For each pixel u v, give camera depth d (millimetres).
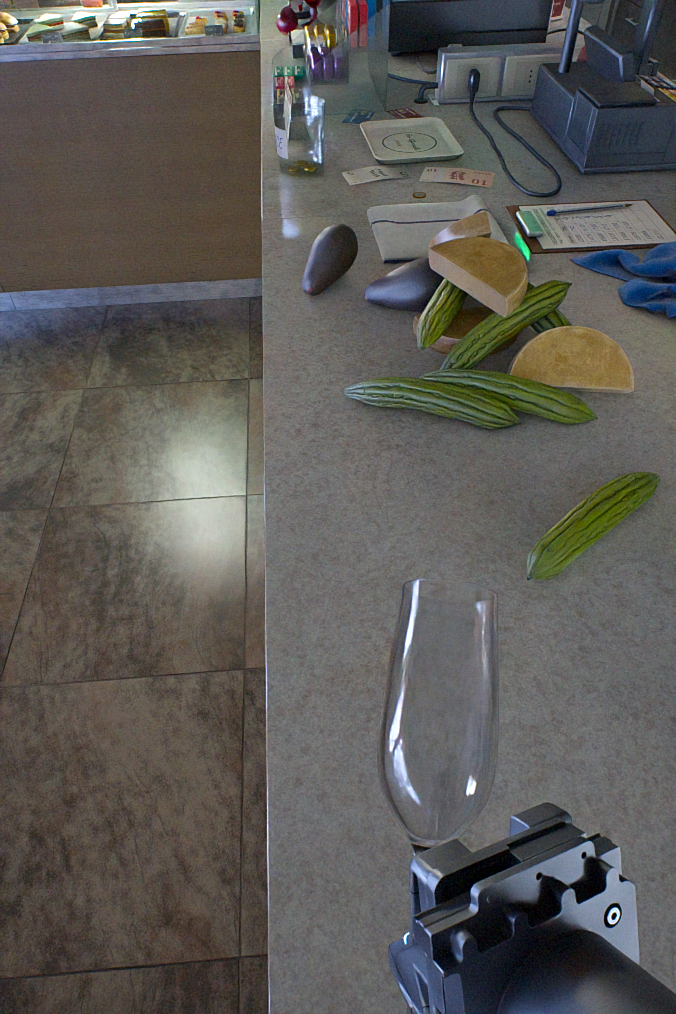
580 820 453
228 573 1857
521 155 1259
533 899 220
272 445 718
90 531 1975
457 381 736
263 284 952
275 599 582
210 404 2371
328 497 664
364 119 1412
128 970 1236
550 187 1157
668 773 473
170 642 1711
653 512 641
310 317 890
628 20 3516
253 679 1634
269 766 482
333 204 1130
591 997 194
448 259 793
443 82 1439
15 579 1860
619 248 996
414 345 840
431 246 874
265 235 1057
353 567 604
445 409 721
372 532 631
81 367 2542
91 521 2002
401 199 1137
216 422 2303
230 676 1641
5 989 1220
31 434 2281
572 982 200
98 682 1638
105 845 1384
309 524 640
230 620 1752
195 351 2598
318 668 535
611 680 522
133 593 1818
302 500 662
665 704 508
